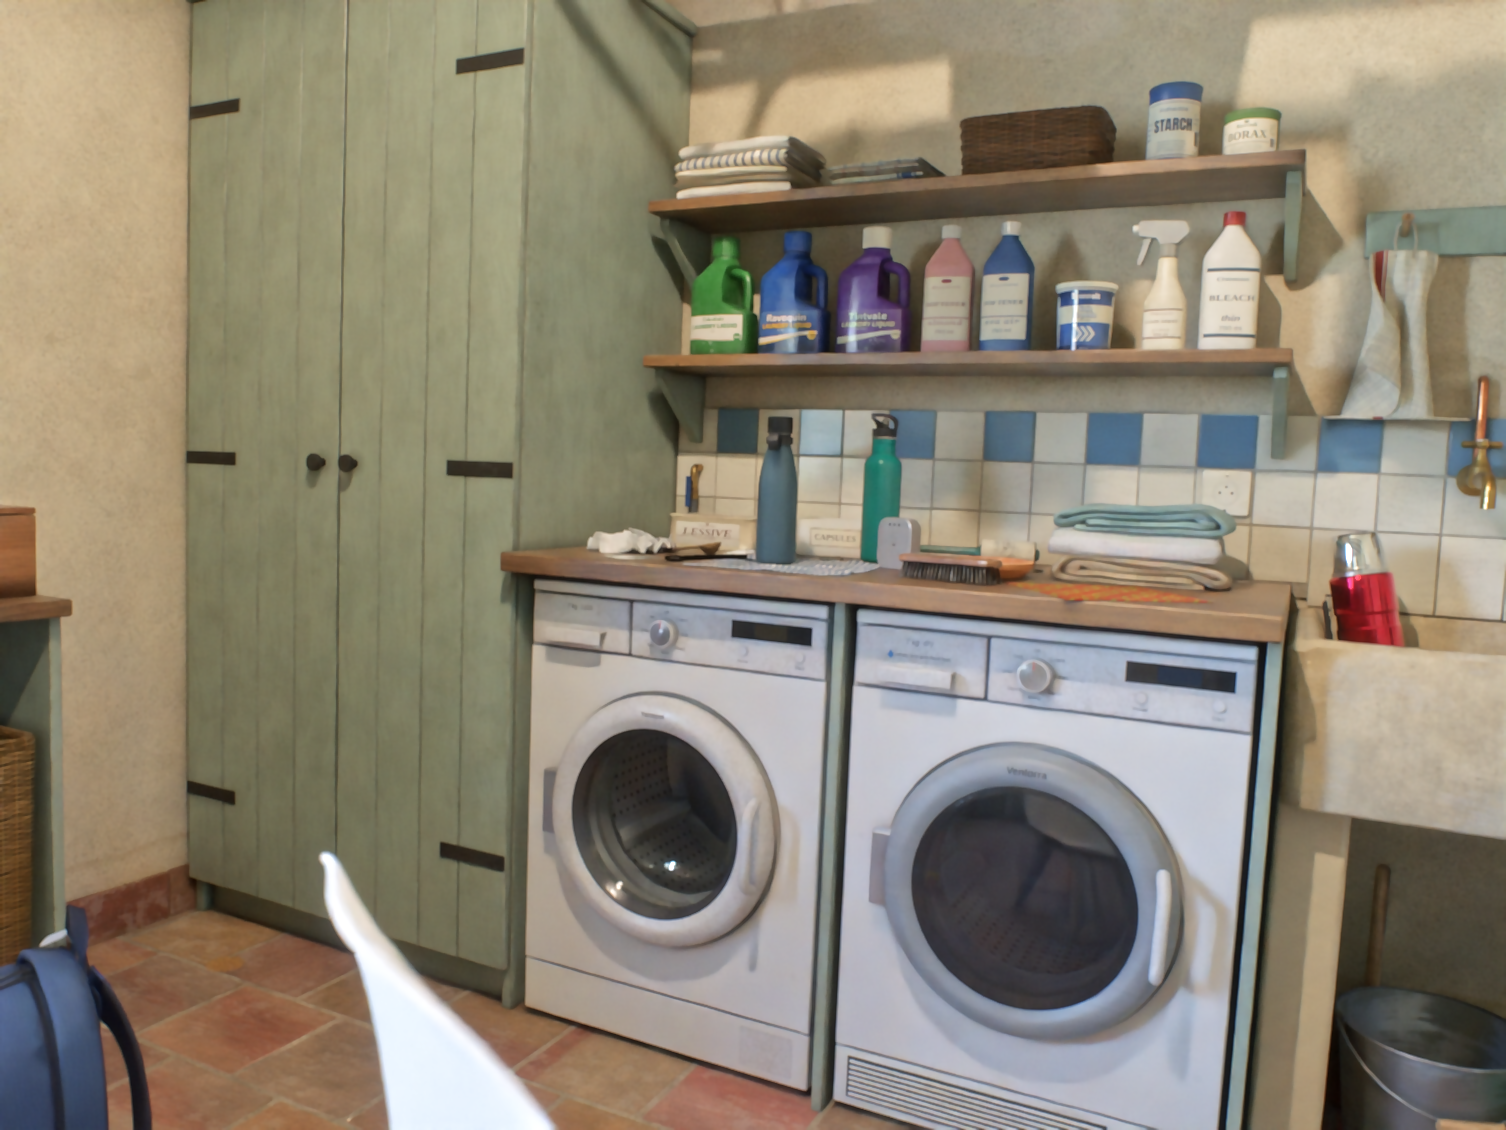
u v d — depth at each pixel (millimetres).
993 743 1731
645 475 2497
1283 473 2039
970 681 1737
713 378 2568
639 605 2002
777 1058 1931
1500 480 1888
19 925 1926
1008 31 2228
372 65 2196
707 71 2534
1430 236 1905
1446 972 1969
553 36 2094
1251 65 2034
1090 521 1889
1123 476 2166
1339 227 1985
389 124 2183
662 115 2452
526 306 2084
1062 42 2182
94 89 2267
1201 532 1819
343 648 2313
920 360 2105
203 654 2509
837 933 1885
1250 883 1536
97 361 2320
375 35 2189
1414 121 1923
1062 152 1990
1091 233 2178
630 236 2375
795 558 2186
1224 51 2053
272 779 2431
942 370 2203
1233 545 2083
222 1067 1933
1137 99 2126
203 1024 2077
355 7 2209
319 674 2348
